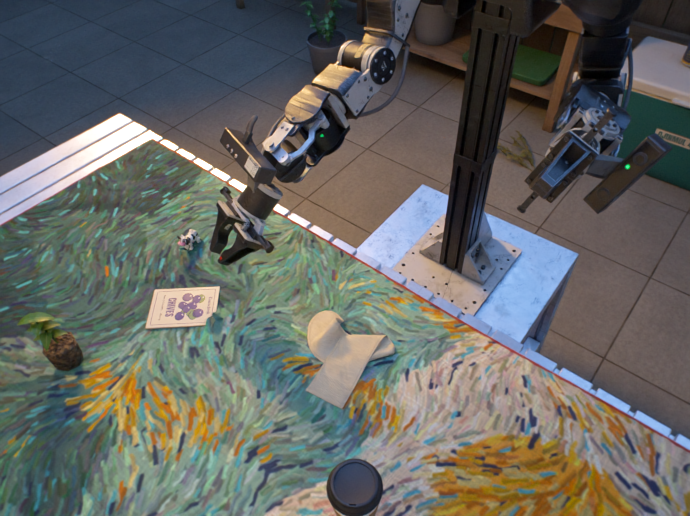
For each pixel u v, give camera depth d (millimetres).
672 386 1660
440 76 2837
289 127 870
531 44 2819
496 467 777
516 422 821
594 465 778
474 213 1197
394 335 926
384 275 1013
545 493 754
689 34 2371
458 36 2779
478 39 946
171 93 2779
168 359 904
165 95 2768
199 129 2572
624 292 1895
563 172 681
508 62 964
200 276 1020
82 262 1049
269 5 3416
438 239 1388
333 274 1018
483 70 966
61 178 1220
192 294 989
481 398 848
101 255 1061
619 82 906
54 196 1176
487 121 1024
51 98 2766
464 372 878
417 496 754
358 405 844
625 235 2072
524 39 2827
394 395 853
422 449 796
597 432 809
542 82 2448
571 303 1869
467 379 869
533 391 854
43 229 1110
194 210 1139
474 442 802
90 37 3180
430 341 917
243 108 2680
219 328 940
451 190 1184
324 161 2399
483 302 1279
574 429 813
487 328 934
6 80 2884
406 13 916
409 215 1483
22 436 823
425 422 823
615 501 745
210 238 1084
